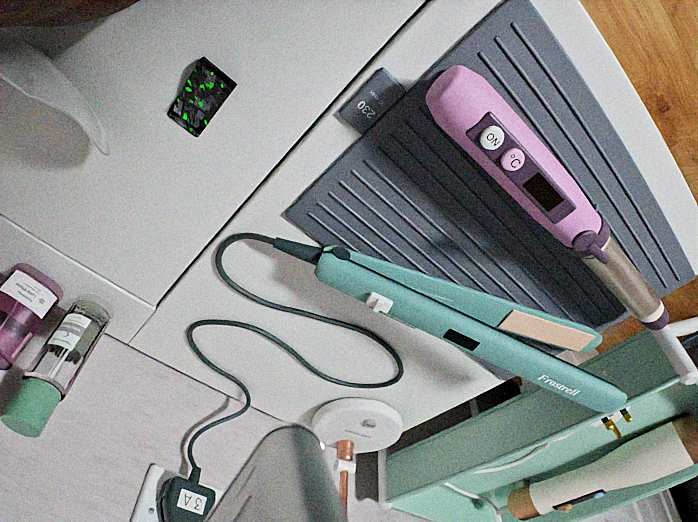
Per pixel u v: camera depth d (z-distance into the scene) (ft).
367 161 0.898
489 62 0.761
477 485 1.923
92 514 1.035
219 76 0.778
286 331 1.285
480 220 0.991
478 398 3.095
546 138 0.852
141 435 1.273
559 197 0.788
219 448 1.441
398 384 1.449
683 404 1.477
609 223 0.983
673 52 2.874
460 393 1.476
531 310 1.129
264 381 1.459
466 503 1.992
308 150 0.902
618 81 0.782
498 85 0.790
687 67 2.934
